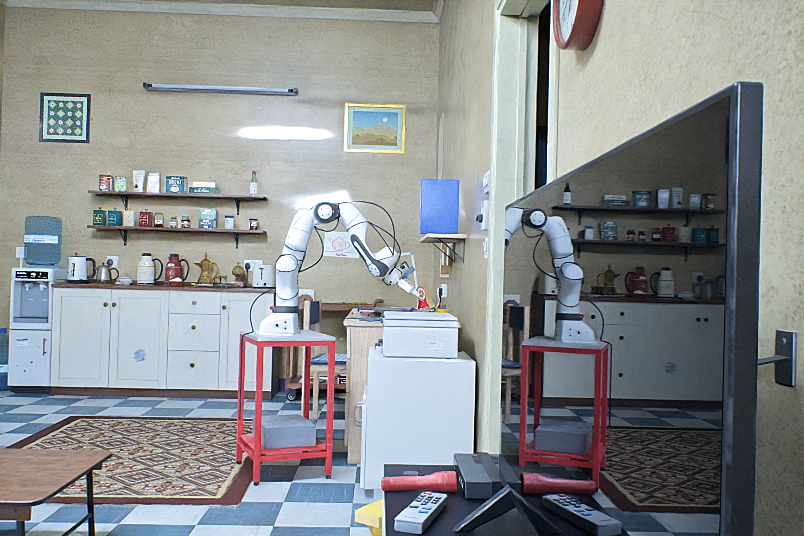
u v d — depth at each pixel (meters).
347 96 6.084
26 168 5.990
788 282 0.818
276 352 5.847
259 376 3.355
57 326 5.542
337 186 6.075
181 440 4.210
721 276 0.543
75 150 6.005
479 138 3.432
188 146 6.036
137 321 5.570
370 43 6.095
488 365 2.922
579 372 0.914
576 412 0.923
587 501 0.865
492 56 3.093
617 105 1.430
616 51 1.445
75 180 6.003
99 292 5.555
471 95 3.788
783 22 0.843
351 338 3.815
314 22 6.081
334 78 6.082
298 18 6.077
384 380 3.202
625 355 0.747
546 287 1.105
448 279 4.749
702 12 1.058
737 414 0.528
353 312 4.451
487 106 3.200
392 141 6.085
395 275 3.720
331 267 6.067
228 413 5.058
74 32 6.014
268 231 6.052
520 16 2.891
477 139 3.503
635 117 1.326
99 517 2.886
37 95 5.999
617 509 0.759
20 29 5.999
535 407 1.158
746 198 0.529
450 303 4.577
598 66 1.563
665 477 0.637
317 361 4.547
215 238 6.037
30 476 2.287
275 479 3.481
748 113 0.530
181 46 6.042
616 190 0.790
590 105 1.616
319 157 6.072
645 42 1.286
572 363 0.948
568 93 1.810
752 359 0.528
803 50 0.801
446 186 3.837
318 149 6.072
